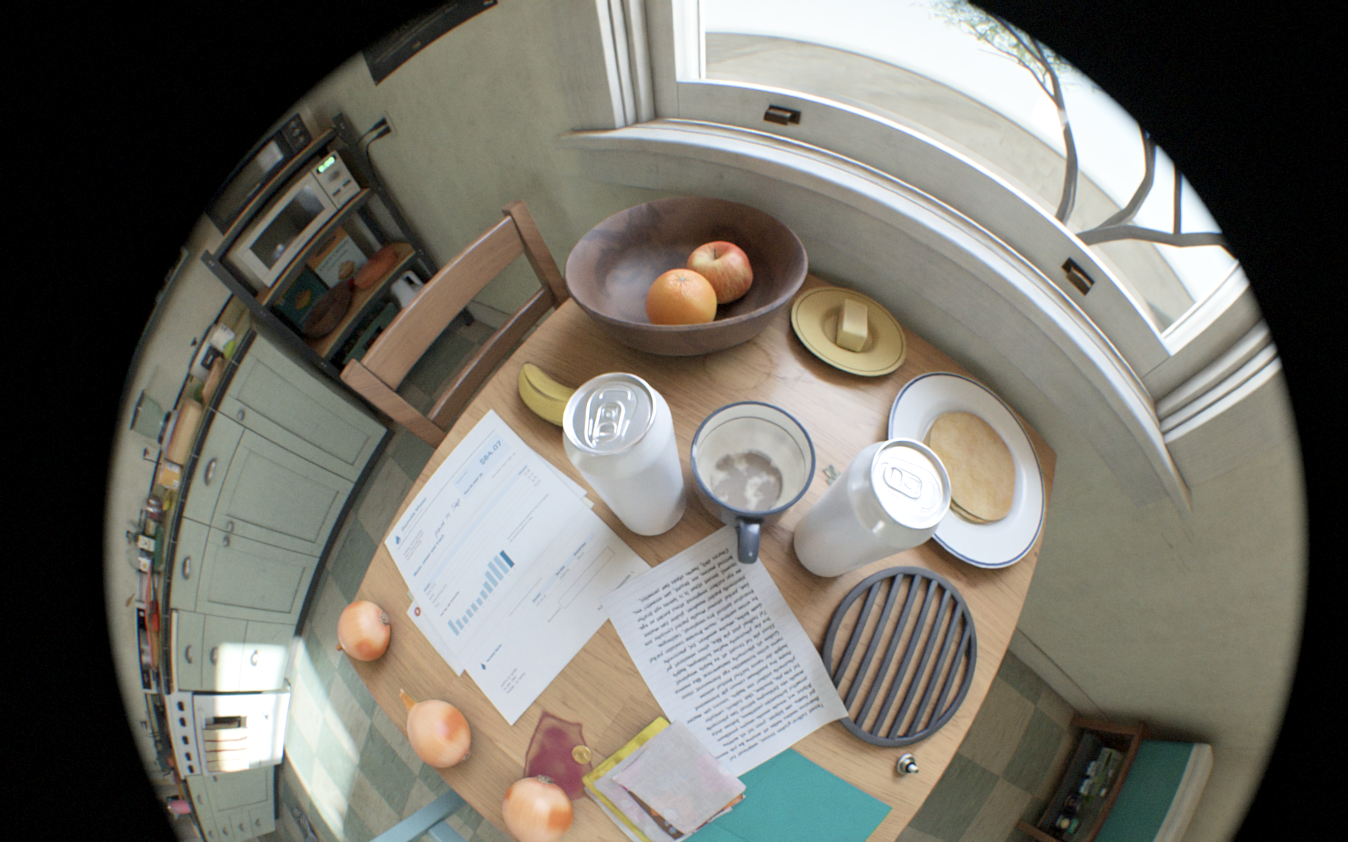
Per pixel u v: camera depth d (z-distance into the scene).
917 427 0.360
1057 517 0.489
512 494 0.362
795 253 0.319
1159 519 0.278
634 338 0.315
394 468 1.189
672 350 0.332
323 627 1.063
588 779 0.303
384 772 0.955
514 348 1.276
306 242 0.410
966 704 0.320
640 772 0.297
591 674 0.333
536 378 0.359
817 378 0.389
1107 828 0.464
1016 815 0.900
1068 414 0.320
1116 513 0.361
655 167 0.354
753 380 0.388
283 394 0.582
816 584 0.347
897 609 0.341
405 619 0.341
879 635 0.326
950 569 0.348
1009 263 0.238
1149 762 0.449
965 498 0.348
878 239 0.317
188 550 0.318
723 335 0.310
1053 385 0.309
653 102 0.269
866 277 0.396
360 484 1.160
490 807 0.303
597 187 0.443
